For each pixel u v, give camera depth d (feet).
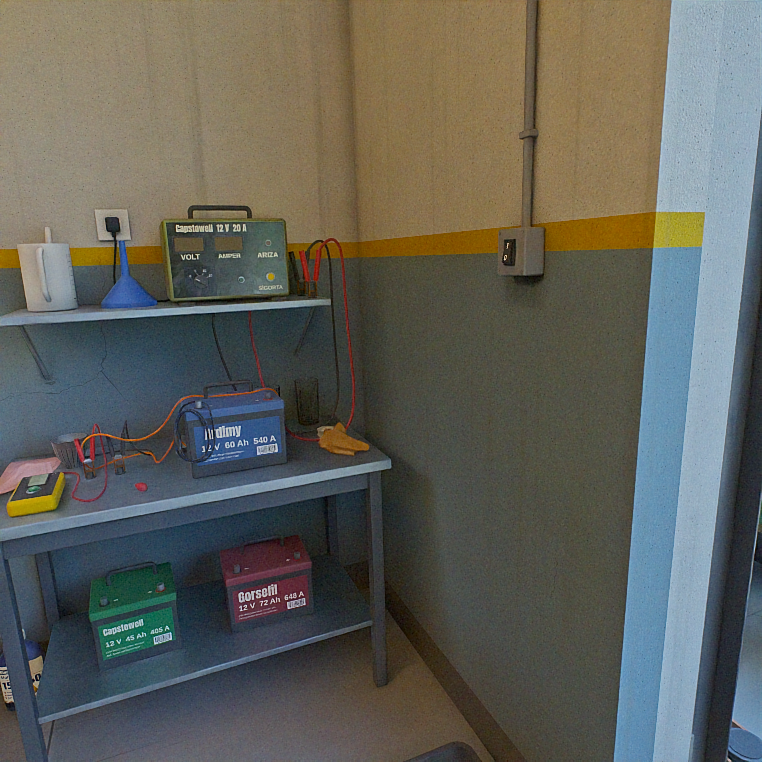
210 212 5.466
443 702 5.199
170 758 4.694
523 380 3.646
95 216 5.060
